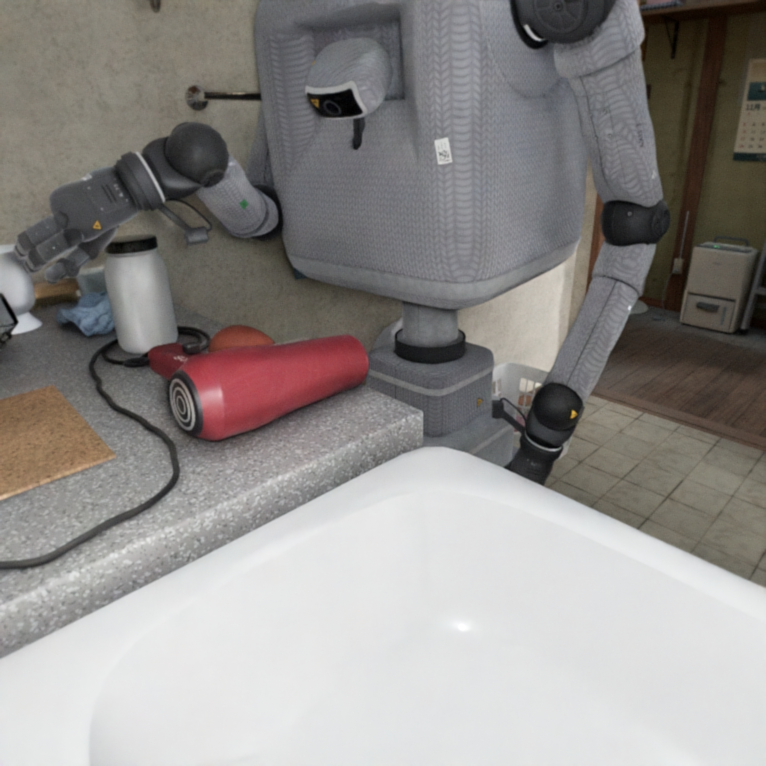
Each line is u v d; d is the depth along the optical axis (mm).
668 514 1628
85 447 480
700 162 3179
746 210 3086
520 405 2104
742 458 1899
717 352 2856
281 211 884
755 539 1507
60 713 271
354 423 520
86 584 347
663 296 3589
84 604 350
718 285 3074
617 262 757
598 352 765
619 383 2517
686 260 3405
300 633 405
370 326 1572
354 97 666
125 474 445
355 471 497
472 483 460
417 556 466
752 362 2718
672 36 3089
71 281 943
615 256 761
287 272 1329
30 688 284
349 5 642
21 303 796
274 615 390
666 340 3041
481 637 456
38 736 259
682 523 1586
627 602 384
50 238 547
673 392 2415
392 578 458
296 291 1363
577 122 762
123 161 575
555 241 808
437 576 469
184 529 388
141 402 572
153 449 482
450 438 932
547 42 675
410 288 751
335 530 422
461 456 499
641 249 745
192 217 1129
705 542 1506
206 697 356
